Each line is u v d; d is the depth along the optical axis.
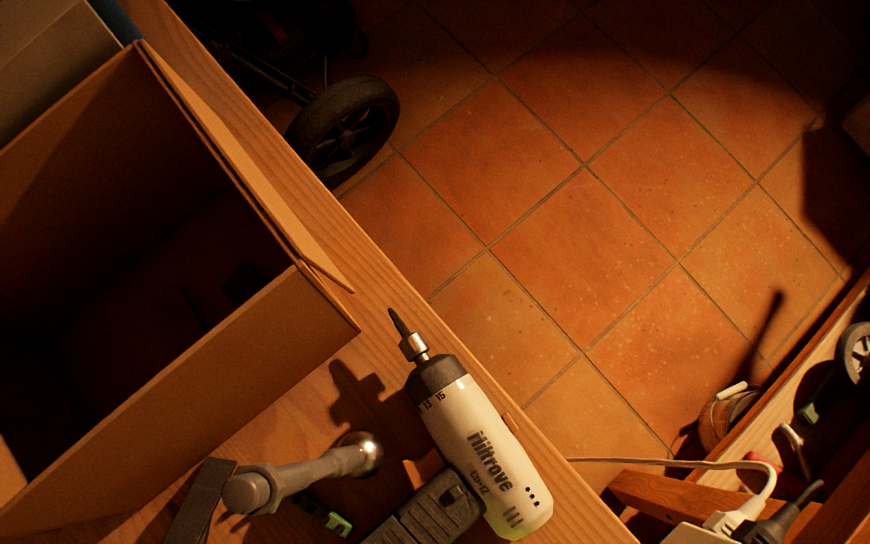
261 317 0.301
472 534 0.450
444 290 1.414
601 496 1.304
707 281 1.409
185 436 0.377
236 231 0.501
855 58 1.554
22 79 0.293
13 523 0.276
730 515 0.433
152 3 0.565
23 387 0.408
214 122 0.357
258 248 0.497
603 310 1.398
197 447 0.422
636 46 1.558
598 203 1.457
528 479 0.416
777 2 1.597
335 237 0.505
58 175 0.350
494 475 0.411
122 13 0.423
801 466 0.906
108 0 0.403
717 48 1.557
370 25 1.580
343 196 1.472
